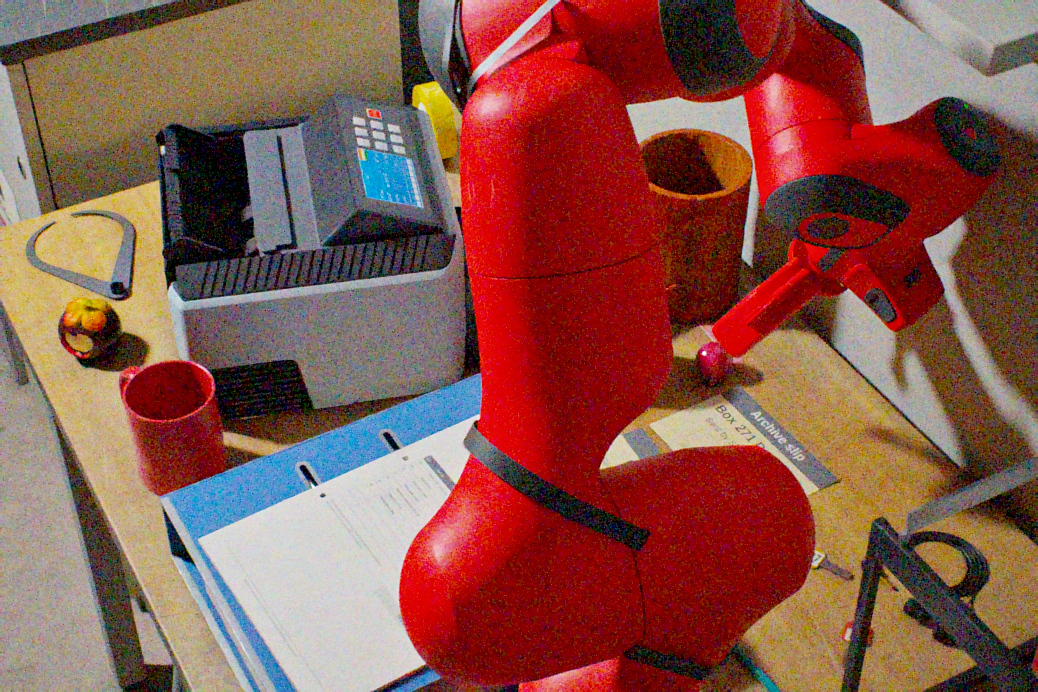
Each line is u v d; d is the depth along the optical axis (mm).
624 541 970
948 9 1015
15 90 1860
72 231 1852
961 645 1126
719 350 1640
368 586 1365
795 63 1336
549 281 927
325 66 2032
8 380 2801
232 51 1959
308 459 1480
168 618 1446
